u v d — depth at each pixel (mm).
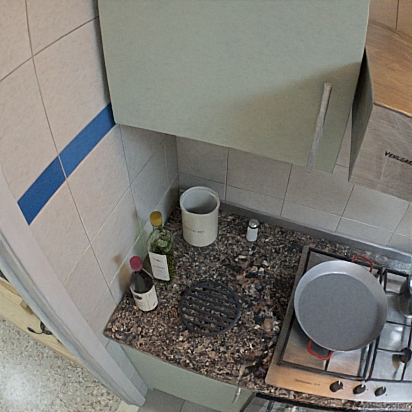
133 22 535
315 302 988
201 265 1137
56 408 1515
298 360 907
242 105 587
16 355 1711
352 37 425
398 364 850
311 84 510
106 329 980
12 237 519
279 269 1124
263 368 902
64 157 626
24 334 1817
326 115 538
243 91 566
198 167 1210
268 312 1022
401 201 980
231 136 642
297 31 456
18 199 532
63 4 464
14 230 518
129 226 989
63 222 677
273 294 1063
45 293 646
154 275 1062
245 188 1199
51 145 579
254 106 579
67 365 1716
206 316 1016
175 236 1215
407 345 894
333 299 991
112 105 690
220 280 1099
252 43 498
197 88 594
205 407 1592
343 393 820
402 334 926
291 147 610
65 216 679
